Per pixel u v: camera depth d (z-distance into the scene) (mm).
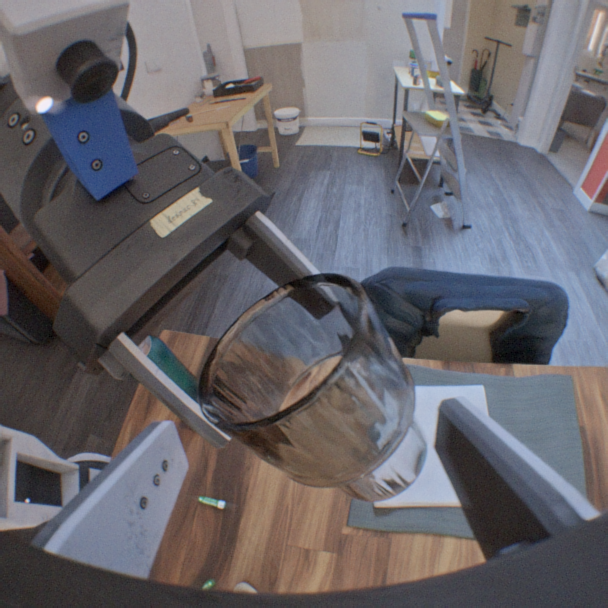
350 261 1736
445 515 343
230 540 351
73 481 425
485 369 484
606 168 1638
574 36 1610
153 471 69
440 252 1726
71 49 52
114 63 61
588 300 1383
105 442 1152
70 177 98
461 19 3301
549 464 355
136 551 51
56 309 1303
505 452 51
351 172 2397
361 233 1885
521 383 452
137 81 1342
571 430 379
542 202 2024
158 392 102
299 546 343
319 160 2583
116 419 1227
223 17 2233
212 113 1601
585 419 386
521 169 2384
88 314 89
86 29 51
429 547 320
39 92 58
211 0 2085
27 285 1159
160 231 108
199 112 1653
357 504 373
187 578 311
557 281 1500
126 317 100
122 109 108
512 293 505
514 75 2906
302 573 317
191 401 107
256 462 428
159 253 106
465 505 60
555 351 1226
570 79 1911
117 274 97
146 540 56
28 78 50
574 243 1696
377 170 2396
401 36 2213
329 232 1915
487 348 639
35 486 350
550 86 2150
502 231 1814
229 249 152
